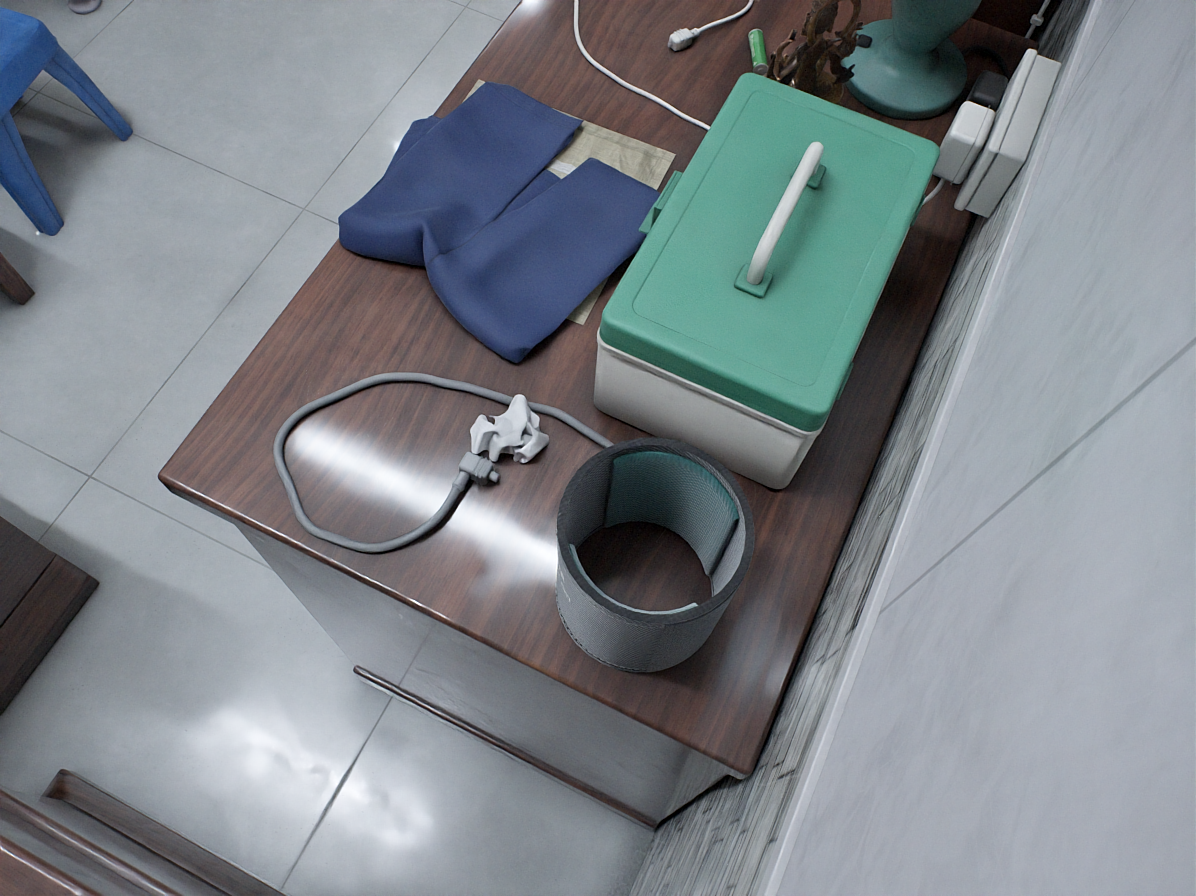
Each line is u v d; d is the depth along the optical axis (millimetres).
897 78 904
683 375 652
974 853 243
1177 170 336
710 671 676
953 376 572
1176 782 171
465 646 791
